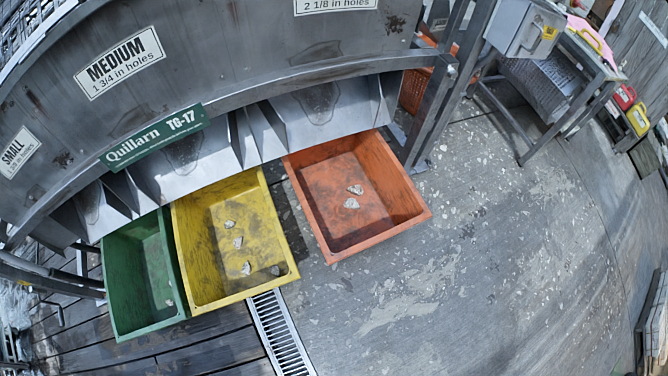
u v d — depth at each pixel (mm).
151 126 435
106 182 519
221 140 718
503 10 357
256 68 486
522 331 908
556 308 931
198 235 960
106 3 168
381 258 1048
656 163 930
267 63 486
